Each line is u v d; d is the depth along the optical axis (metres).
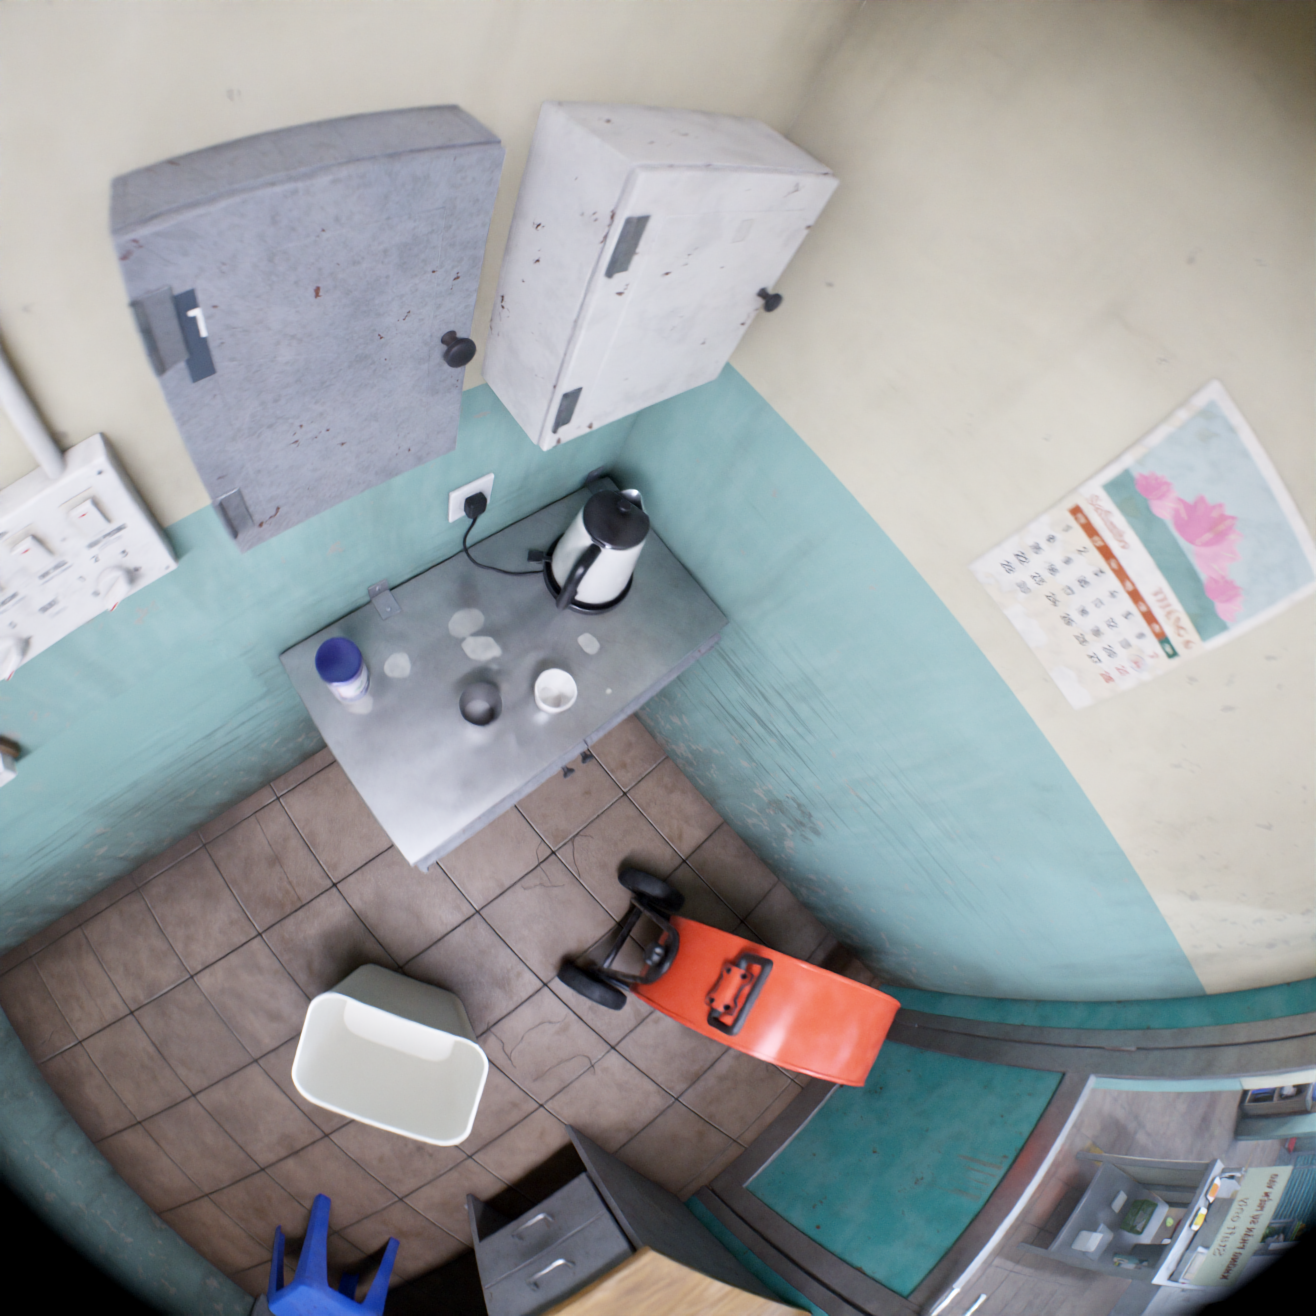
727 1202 0.901
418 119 0.310
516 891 1.400
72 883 0.664
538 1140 0.969
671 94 0.471
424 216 0.327
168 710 0.650
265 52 0.201
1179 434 0.471
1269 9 0.160
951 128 0.499
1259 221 0.304
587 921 1.424
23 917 0.517
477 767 0.860
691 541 1.194
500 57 0.327
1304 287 0.294
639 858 1.586
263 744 1.040
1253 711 0.483
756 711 1.314
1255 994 0.483
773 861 1.654
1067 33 0.344
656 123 0.442
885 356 0.714
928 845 1.086
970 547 0.747
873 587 0.908
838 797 1.242
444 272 0.386
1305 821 0.424
